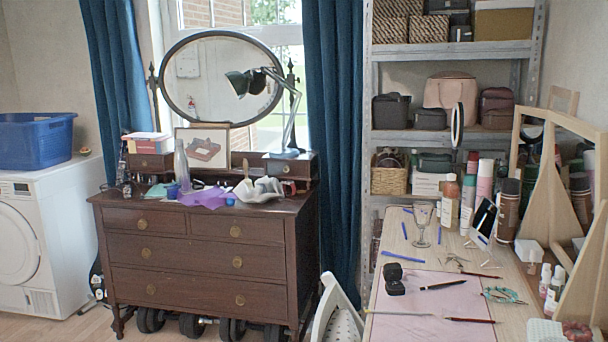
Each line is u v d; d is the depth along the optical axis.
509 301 1.119
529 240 1.367
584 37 1.287
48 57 2.664
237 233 1.880
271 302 1.931
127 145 2.383
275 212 1.794
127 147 2.383
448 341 0.995
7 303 2.443
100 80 2.483
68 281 2.409
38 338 2.263
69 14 2.552
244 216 1.852
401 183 1.953
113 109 2.497
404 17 1.774
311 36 2.115
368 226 2.018
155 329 2.233
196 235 1.933
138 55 2.467
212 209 1.845
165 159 2.228
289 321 1.933
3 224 2.253
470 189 1.630
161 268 2.033
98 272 2.478
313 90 2.174
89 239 2.559
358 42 2.033
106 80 2.442
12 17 2.654
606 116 1.122
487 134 1.788
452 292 1.196
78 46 2.593
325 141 2.299
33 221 2.235
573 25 1.380
